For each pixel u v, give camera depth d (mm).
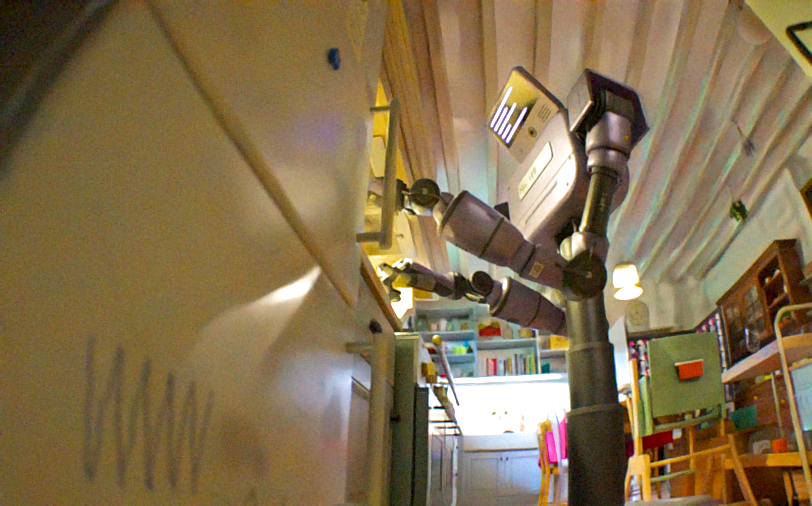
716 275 5030
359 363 917
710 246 4722
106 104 200
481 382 5302
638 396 1561
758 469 1523
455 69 2823
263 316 401
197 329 294
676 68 2455
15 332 136
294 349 466
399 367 1311
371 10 925
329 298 592
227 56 337
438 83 2853
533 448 4372
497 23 2464
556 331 1438
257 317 389
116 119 211
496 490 4209
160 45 244
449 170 3680
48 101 158
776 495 1440
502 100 1603
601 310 1209
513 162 3657
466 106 3124
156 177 254
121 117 215
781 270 3074
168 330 261
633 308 5443
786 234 3274
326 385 557
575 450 1047
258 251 398
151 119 245
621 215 4148
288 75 472
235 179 359
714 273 5092
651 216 4116
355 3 777
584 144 1227
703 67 2460
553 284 1084
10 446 124
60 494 142
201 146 307
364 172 818
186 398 271
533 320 1399
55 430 149
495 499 4162
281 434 413
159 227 258
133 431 210
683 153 3229
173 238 273
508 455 4365
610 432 1017
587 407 1067
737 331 4062
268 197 425
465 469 4373
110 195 210
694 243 4681
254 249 391
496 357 5516
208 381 301
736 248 4434
